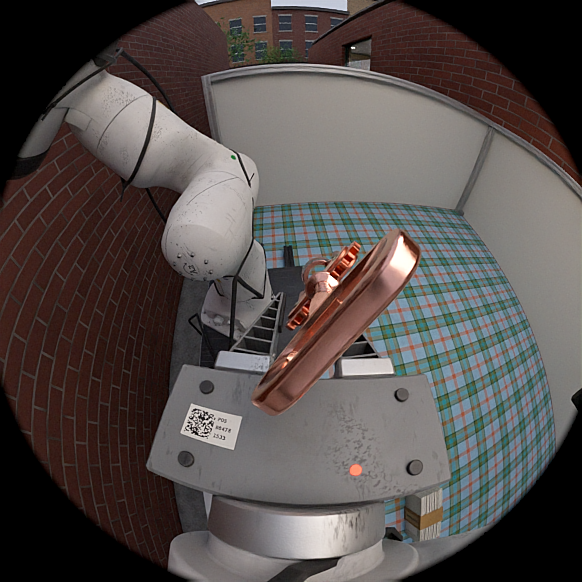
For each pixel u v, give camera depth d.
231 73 0.394
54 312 0.432
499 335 0.509
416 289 0.633
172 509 0.662
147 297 1.196
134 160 0.158
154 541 0.330
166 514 0.583
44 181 0.304
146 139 0.145
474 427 0.357
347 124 0.608
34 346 0.299
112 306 0.832
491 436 0.322
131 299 1.014
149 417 0.924
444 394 0.433
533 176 0.361
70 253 0.536
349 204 0.907
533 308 0.491
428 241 0.772
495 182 0.603
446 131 0.571
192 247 0.192
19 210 0.211
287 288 0.600
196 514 0.712
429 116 0.531
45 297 0.388
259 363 0.097
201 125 2.128
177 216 0.191
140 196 1.091
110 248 0.831
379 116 0.570
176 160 0.202
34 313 0.323
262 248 0.379
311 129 0.626
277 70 0.405
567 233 0.263
